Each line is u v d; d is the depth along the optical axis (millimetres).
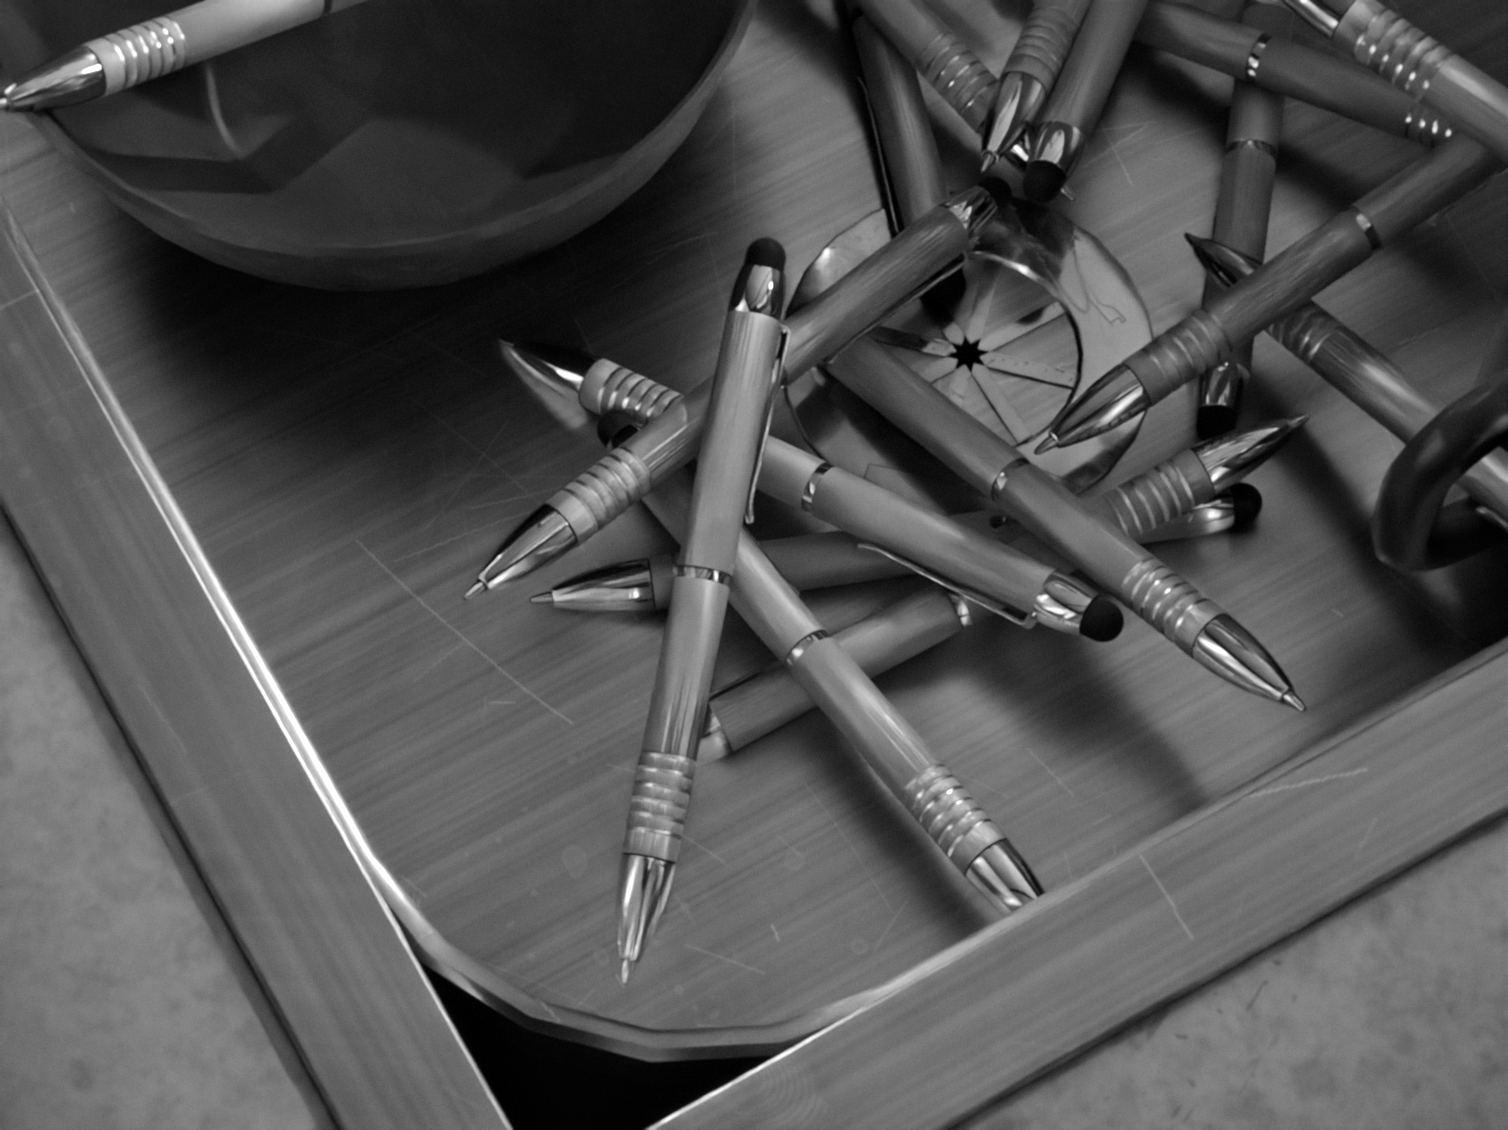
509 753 677
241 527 696
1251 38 716
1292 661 684
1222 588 690
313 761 467
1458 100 615
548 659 685
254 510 698
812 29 741
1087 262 717
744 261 674
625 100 716
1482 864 461
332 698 682
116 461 483
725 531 663
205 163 716
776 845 669
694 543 663
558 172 715
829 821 671
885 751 651
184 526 481
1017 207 722
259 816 462
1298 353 685
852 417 704
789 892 666
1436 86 616
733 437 665
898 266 695
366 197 721
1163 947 455
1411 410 668
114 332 713
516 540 661
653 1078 461
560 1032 453
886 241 719
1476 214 723
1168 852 460
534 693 682
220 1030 453
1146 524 675
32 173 728
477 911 665
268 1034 453
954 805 644
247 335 713
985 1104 447
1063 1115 448
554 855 669
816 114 733
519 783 675
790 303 714
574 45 735
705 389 678
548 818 672
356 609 689
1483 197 724
